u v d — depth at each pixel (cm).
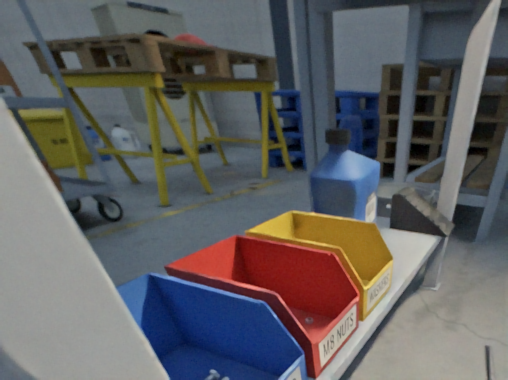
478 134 286.5
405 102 125.6
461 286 113.4
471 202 138.6
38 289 11.2
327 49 81.0
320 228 61.3
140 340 15.3
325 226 60.5
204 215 177.9
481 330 91.8
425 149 316.5
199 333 43.6
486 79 285.3
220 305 37.3
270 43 338.0
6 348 10.9
